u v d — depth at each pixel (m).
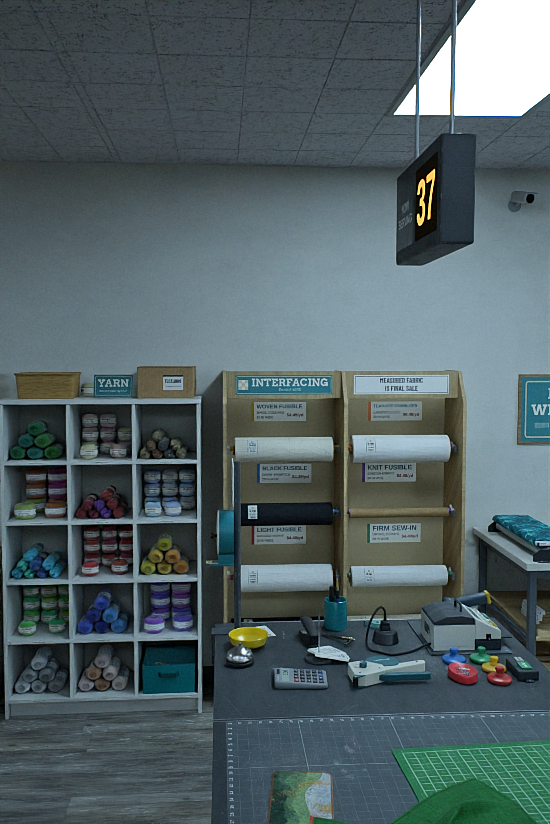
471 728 1.917
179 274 4.213
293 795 1.624
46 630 4.086
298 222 4.236
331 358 4.298
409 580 4.135
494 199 4.298
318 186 4.231
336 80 2.895
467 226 1.523
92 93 3.045
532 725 1.935
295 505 4.091
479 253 4.313
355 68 2.777
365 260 4.274
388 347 4.315
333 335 4.290
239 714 1.988
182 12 2.327
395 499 4.358
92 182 4.151
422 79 2.866
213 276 4.226
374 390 4.072
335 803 1.599
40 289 4.171
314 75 2.844
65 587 4.156
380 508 4.147
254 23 2.406
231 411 4.265
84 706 4.022
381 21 2.389
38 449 3.942
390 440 4.081
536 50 2.602
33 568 3.936
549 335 4.370
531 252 4.332
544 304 4.356
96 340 4.208
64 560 4.159
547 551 3.675
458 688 2.144
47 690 4.067
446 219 1.520
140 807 3.194
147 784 3.362
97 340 4.208
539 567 3.643
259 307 4.253
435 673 2.243
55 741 3.736
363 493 4.344
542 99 3.086
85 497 4.232
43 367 4.199
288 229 4.235
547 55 2.646
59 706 4.014
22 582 3.919
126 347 4.221
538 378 4.369
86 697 3.982
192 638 3.995
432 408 4.337
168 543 4.013
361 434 4.321
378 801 1.606
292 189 4.223
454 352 4.341
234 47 2.591
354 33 2.475
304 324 4.276
